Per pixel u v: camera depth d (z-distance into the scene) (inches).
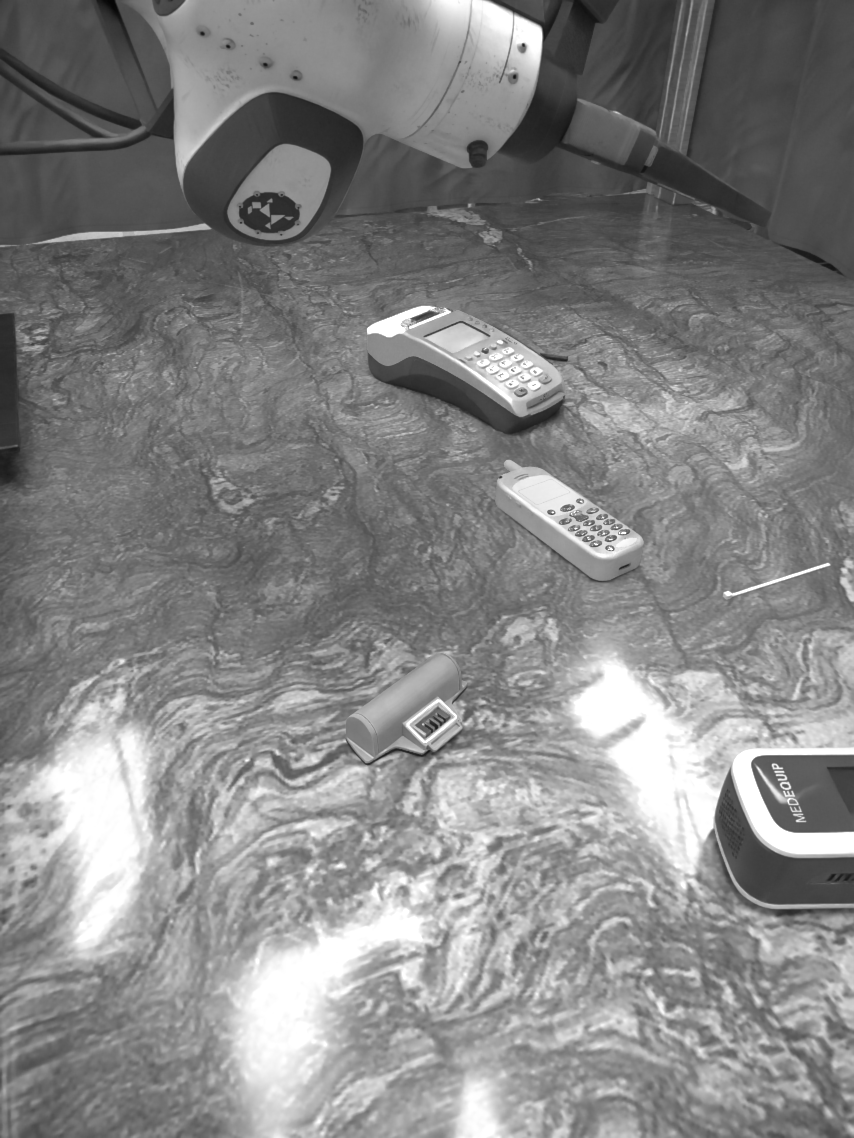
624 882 18.09
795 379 37.01
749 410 34.70
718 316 42.30
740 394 35.79
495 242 50.32
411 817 19.23
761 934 17.26
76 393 34.56
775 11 48.73
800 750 18.11
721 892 17.96
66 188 48.43
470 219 53.67
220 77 17.06
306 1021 15.75
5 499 28.62
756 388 36.25
